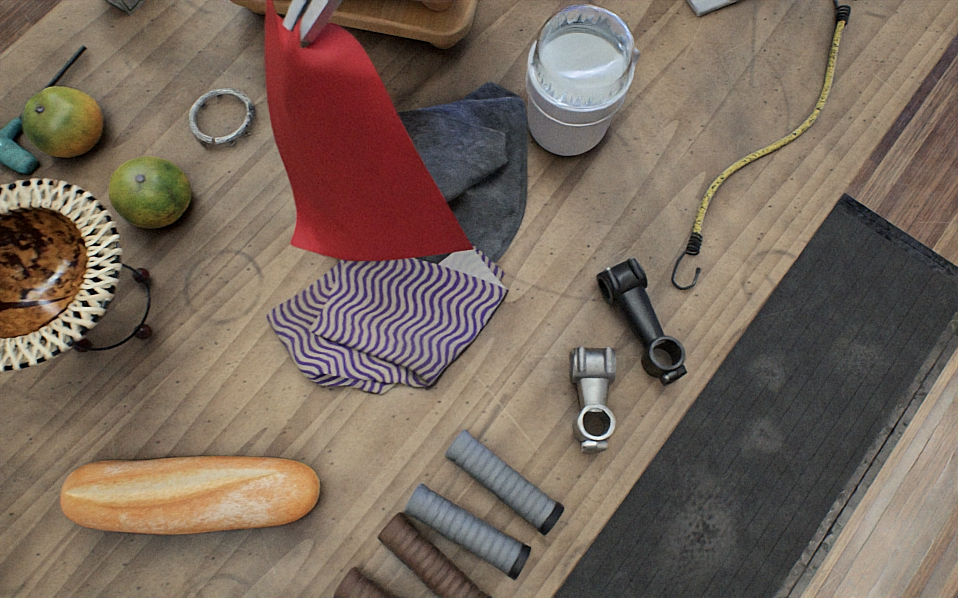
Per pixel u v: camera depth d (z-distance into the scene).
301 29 0.453
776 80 0.769
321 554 0.631
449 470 0.652
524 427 0.663
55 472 0.652
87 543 0.634
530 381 0.676
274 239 0.718
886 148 1.693
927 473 1.477
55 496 0.646
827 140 0.748
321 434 0.661
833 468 1.476
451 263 0.686
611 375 0.639
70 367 0.680
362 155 0.540
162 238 0.718
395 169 0.552
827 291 1.587
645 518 1.448
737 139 0.749
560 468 0.652
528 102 0.762
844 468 1.476
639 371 0.678
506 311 0.695
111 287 0.532
